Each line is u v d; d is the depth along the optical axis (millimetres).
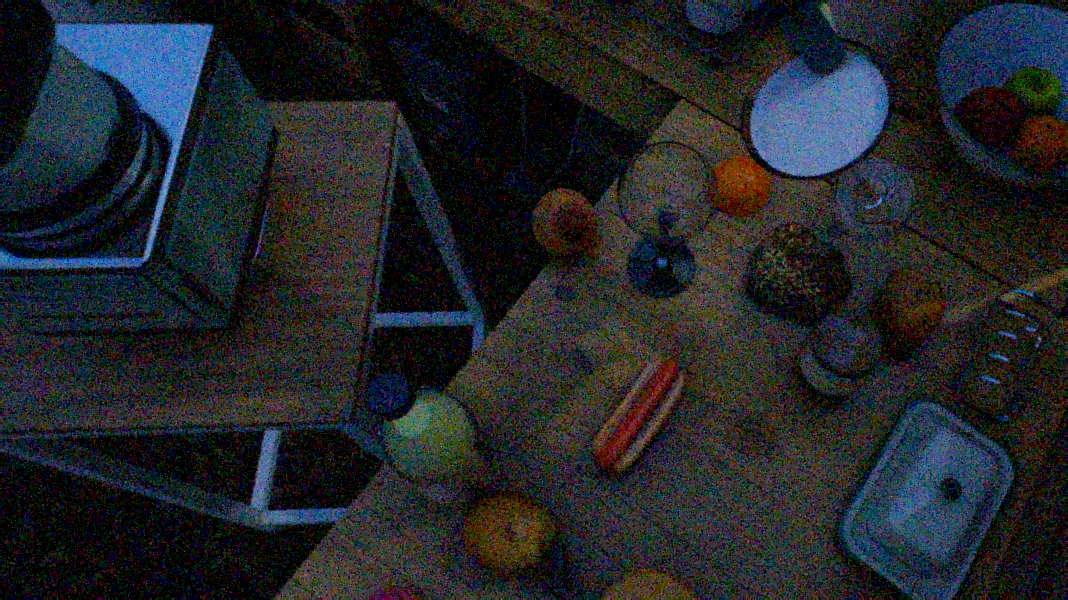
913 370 907
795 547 814
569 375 880
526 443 844
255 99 873
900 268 911
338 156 1003
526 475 829
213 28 790
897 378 902
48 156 631
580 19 1110
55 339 877
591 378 880
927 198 1012
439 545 794
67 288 706
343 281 928
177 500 1226
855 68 599
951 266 970
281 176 985
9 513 1594
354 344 895
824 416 877
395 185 1981
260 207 900
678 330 912
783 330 919
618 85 1142
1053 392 905
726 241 967
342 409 861
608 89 1167
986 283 963
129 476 1100
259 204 897
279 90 2086
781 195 1001
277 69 2102
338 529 795
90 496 1616
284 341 891
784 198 999
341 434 1703
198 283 745
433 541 795
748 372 894
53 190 643
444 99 1795
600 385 877
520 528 741
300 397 864
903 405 888
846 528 811
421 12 1767
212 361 876
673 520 818
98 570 1558
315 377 875
